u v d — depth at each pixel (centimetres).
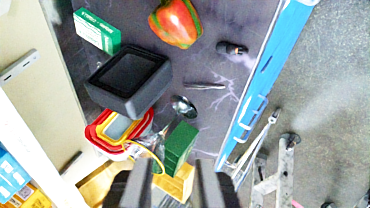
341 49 144.9
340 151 192.8
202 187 10.2
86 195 105.0
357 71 148.4
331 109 173.2
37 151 50.2
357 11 129.3
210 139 82.4
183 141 79.9
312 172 223.5
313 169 220.4
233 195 10.6
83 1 69.9
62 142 102.6
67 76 86.4
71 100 95.0
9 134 42.6
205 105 72.4
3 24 62.2
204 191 9.9
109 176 108.0
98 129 82.4
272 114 190.8
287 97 184.7
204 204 9.2
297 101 182.7
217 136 79.3
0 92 37.7
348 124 174.2
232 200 10.2
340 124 177.4
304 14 102.1
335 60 150.6
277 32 61.0
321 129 188.3
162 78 66.1
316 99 173.9
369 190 198.2
